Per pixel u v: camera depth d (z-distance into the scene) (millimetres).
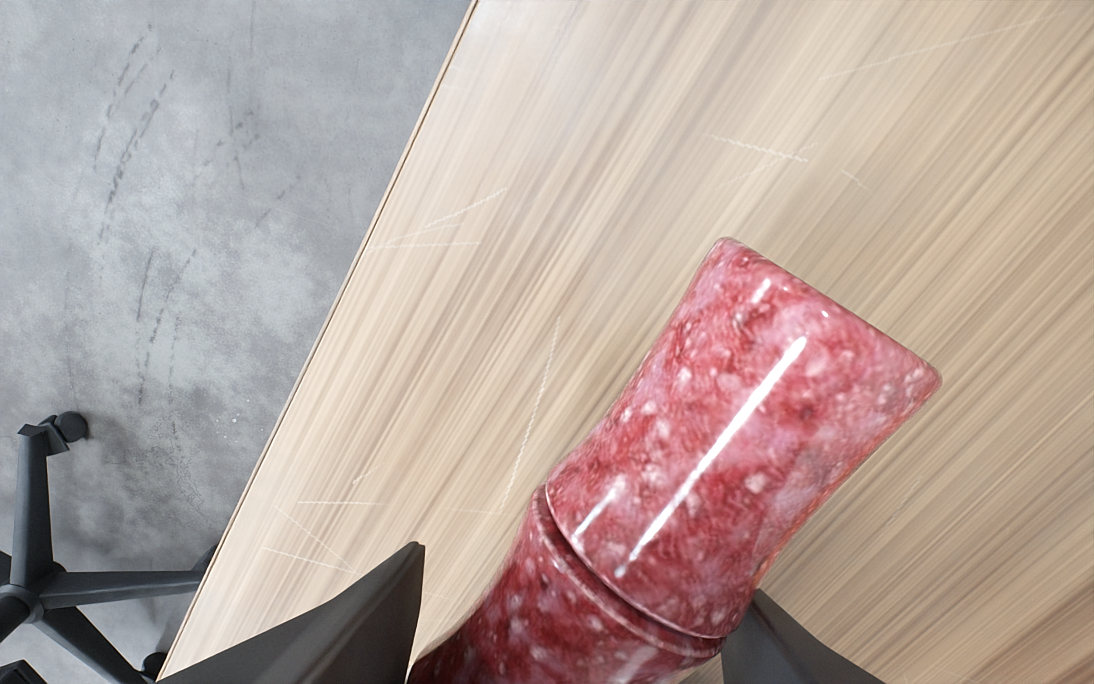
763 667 98
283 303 1030
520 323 178
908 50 143
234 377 1092
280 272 1010
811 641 95
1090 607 190
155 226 1006
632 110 154
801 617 203
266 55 891
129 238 1019
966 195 152
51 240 1036
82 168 985
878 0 140
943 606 196
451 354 184
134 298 1058
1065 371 165
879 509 186
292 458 204
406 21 854
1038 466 175
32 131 972
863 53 144
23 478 1094
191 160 960
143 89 929
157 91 928
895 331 166
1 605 1126
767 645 97
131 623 1345
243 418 1121
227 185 967
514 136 159
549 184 163
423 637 226
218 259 1014
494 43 152
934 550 189
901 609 198
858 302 165
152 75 920
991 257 157
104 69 925
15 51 930
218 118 932
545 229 167
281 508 212
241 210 980
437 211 169
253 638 85
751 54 147
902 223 156
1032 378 167
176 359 1092
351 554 216
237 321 1051
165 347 1086
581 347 178
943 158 150
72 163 984
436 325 181
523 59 153
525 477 197
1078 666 198
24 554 1129
